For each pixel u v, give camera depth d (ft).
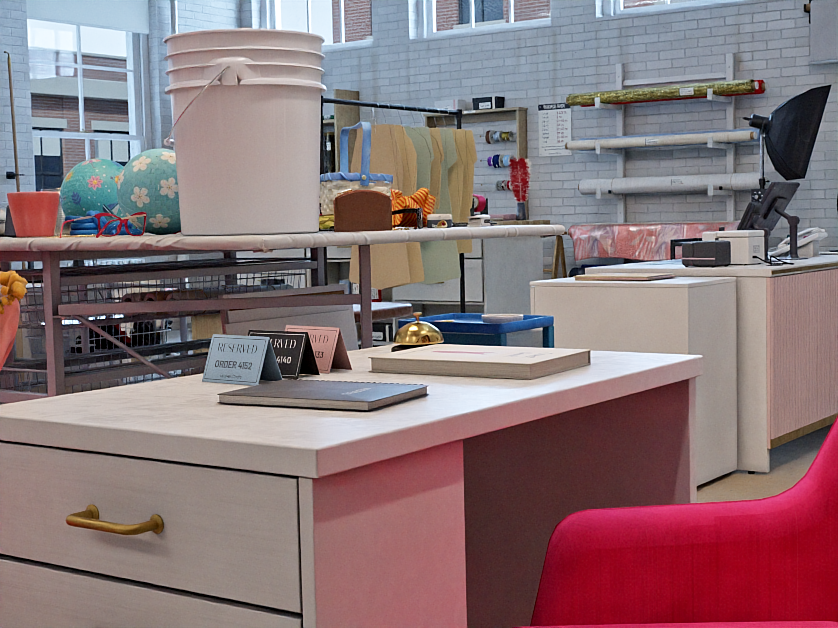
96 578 4.862
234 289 10.743
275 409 5.059
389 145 21.805
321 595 4.277
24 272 9.303
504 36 36.175
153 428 4.665
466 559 7.378
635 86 34.067
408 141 22.040
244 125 7.952
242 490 4.402
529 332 29.617
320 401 5.022
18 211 9.365
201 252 10.035
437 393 5.404
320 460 4.204
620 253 33.146
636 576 5.454
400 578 4.624
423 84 37.819
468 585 7.383
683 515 5.490
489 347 6.487
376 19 38.589
